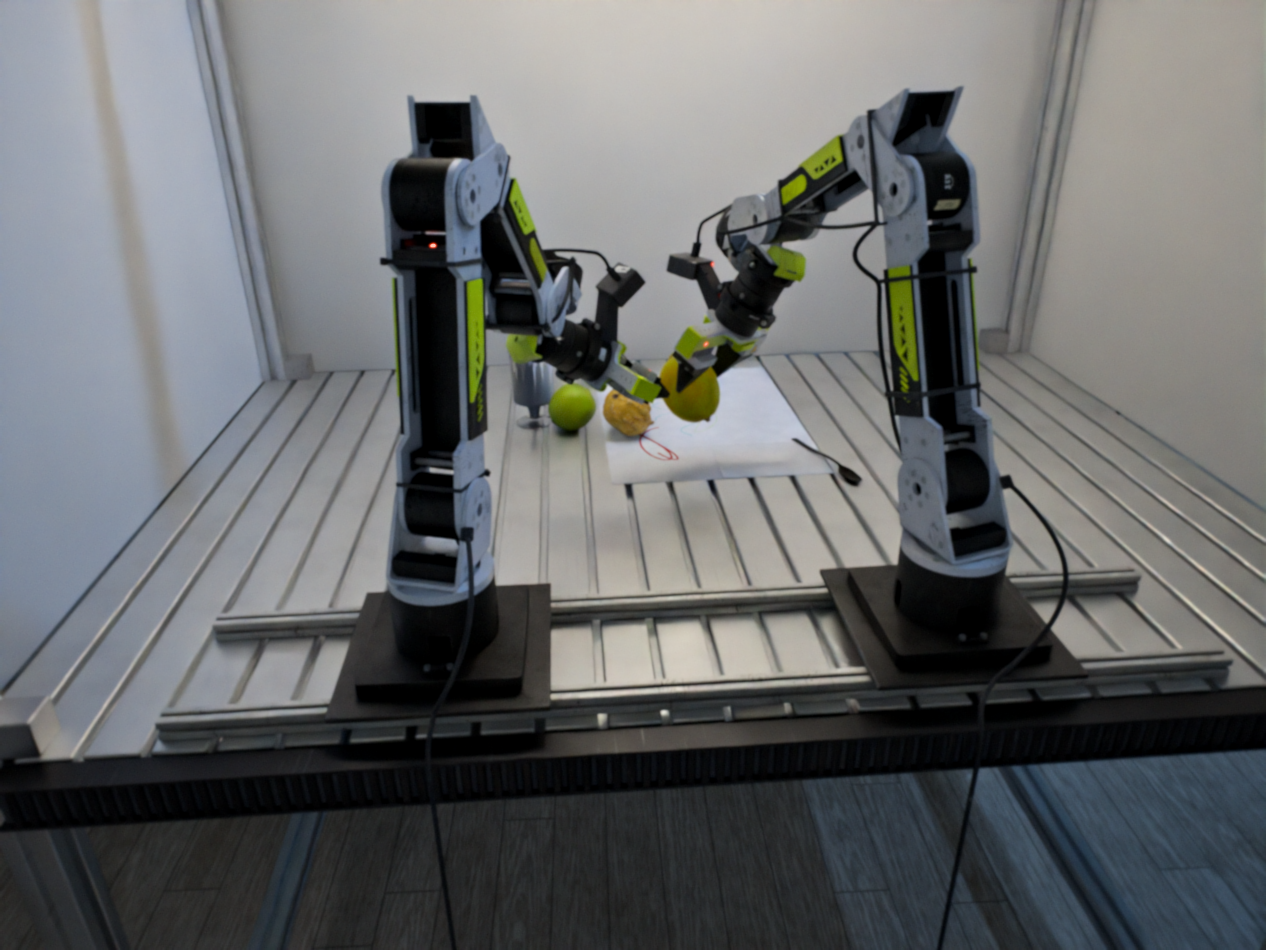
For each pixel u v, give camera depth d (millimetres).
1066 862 1459
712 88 1424
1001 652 781
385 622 828
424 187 680
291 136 1410
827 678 778
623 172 1469
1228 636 856
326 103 1393
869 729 754
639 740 746
